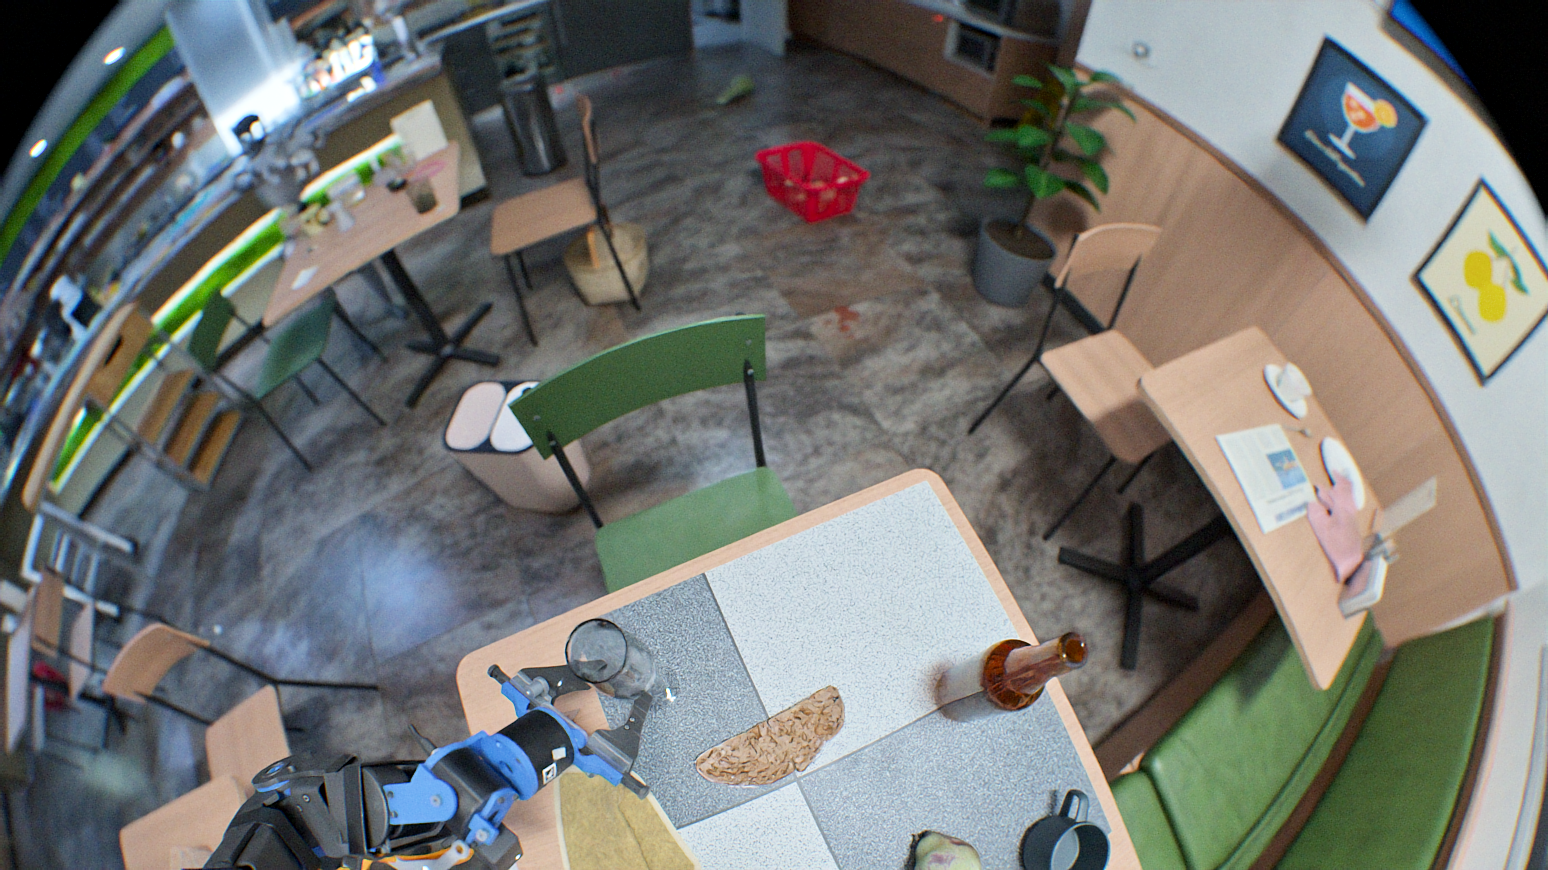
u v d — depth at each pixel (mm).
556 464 1302
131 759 1079
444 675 1326
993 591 625
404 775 306
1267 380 801
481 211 2274
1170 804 756
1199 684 1030
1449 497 538
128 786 1020
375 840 259
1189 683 1095
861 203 2141
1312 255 747
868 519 664
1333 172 520
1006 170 1400
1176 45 698
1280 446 721
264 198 1012
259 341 2041
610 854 501
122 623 1346
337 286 2140
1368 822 447
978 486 1534
